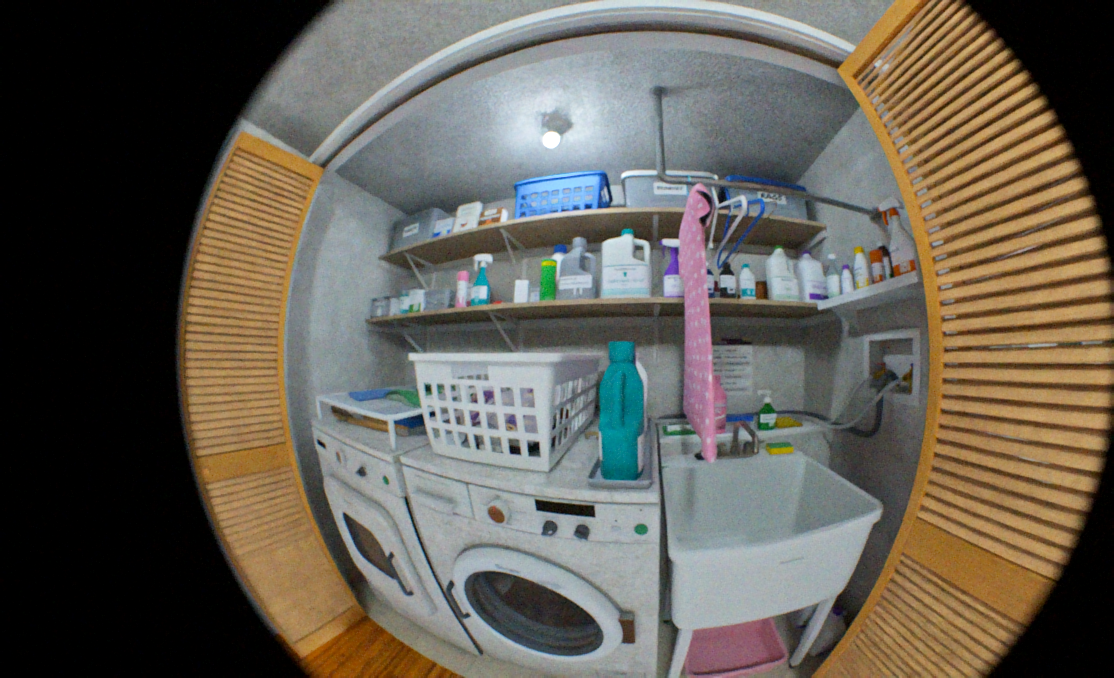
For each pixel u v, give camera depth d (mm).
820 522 670
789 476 865
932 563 190
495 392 526
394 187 886
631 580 470
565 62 514
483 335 1320
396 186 886
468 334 1322
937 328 294
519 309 1004
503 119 723
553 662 464
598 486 490
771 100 654
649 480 488
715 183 665
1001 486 115
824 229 999
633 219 1069
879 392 664
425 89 343
